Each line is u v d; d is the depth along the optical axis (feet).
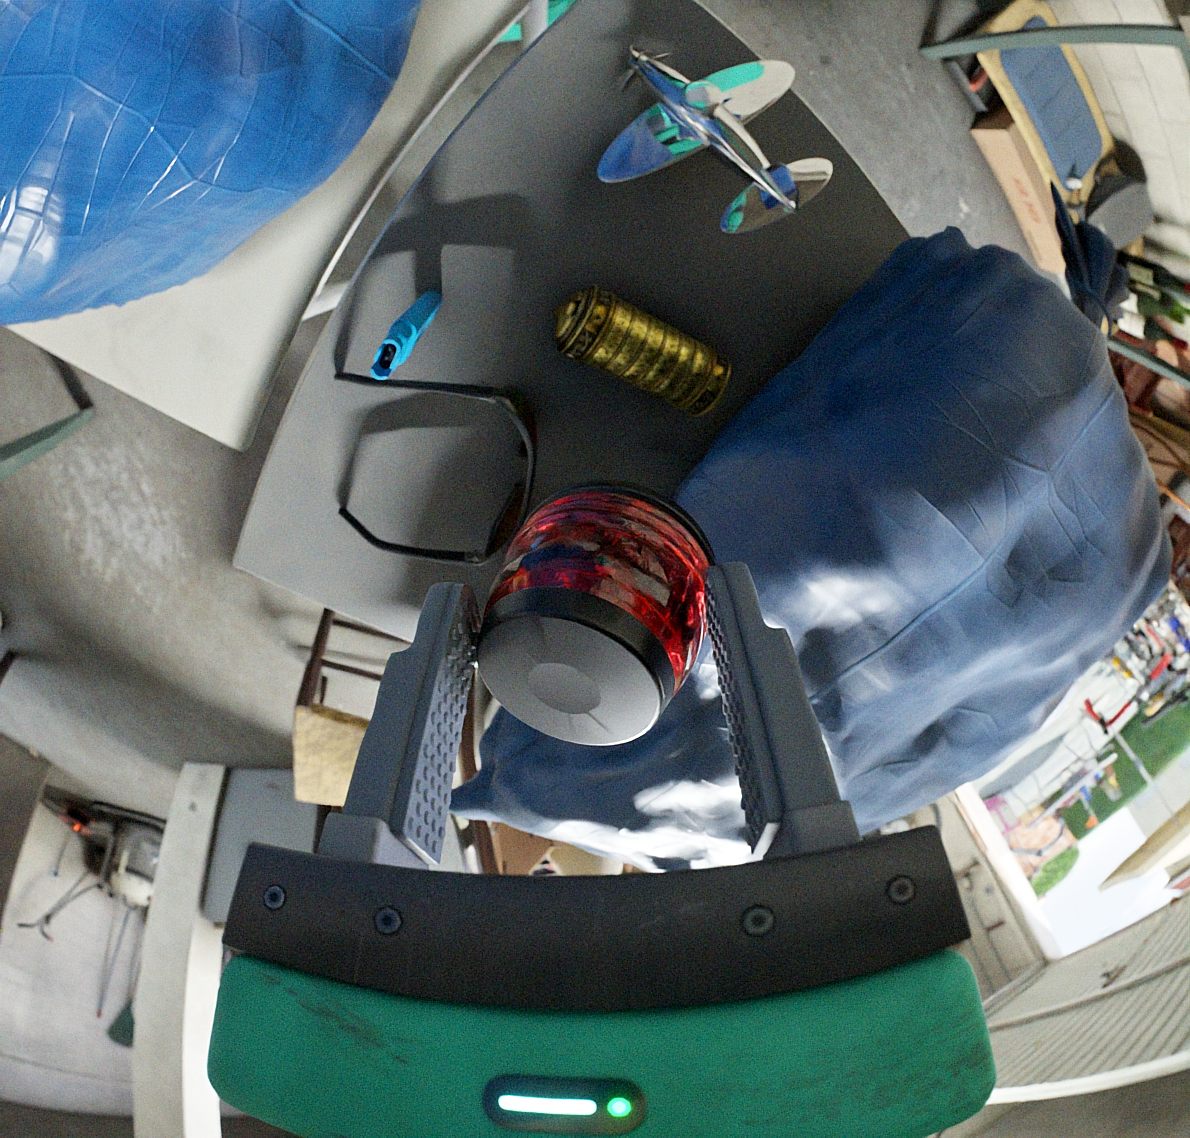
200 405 1.072
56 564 3.205
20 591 3.184
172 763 5.388
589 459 1.355
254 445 3.276
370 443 1.189
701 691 1.102
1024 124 2.049
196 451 3.144
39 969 3.436
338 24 0.405
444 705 0.355
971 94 2.293
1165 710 3.425
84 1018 3.832
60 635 3.674
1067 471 0.711
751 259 1.089
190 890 3.996
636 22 0.680
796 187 0.716
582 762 1.297
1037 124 2.016
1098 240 0.966
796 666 0.338
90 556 3.308
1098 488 0.724
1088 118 1.889
